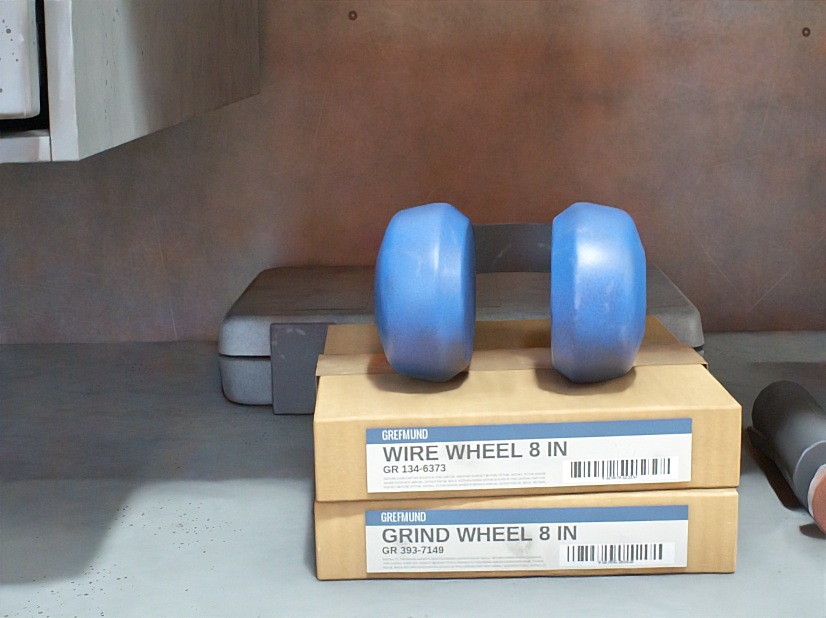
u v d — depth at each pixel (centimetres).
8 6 53.2
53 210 123.0
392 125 121.0
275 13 119.5
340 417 66.2
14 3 53.2
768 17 118.6
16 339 125.2
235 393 99.7
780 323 123.3
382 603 65.3
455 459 66.5
